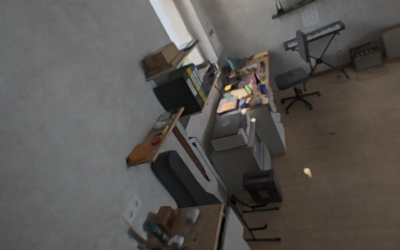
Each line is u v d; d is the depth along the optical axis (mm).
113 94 1420
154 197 1490
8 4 1012
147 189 1455
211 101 2794
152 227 1181
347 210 1834
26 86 986
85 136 1171
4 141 865
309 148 2565
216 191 2272
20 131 920
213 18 3669
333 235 1732
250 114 2478
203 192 1735
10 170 857
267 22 3519
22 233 837
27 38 1045
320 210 1934
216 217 1231
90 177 1134
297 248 1774
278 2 3210
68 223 985
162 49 1705
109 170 1243
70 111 1135
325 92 3302
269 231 1990
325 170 2234
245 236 2055
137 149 1414
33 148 945
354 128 2499
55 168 1000
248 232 2074
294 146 2701
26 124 946
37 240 871
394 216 1652
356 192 1918
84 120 1191
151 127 1659
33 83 1015
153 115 1718
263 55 3578
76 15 1329
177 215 1376
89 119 1219
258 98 2510
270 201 2197
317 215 1911
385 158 2048
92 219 1084
